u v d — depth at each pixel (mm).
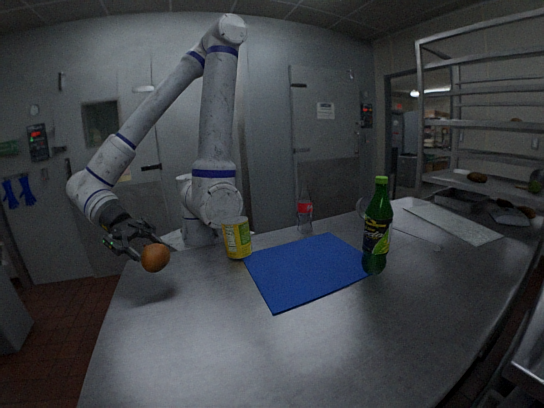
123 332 317
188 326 352
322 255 580
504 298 315
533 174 723
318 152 2539
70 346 979
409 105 7418
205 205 664
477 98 1610
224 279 500
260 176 2394
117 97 1553
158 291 446
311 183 2592
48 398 611
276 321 369
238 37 629
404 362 254
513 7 1020
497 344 874
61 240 1612
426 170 4727
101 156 479
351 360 275
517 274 367
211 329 348
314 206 2685
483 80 927
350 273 490
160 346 300
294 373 263
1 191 1235
